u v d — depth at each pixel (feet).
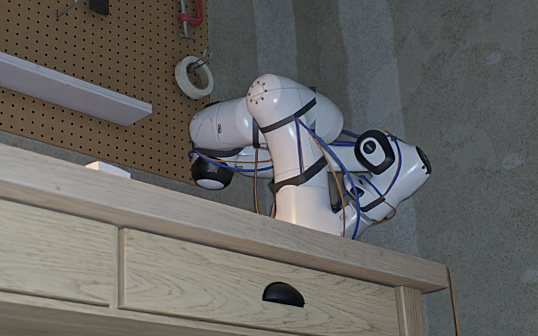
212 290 4.541
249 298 4.725
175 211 4.262
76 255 3.978
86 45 6.788
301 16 9.241
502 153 7.410
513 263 7.100
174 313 4.310
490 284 7.205
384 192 6.407
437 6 8.275
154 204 4.174
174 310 4.311
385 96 8.477
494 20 7.777
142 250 4.275
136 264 4.221
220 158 6.718
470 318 7.263
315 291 5.151
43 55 6.445
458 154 7.726
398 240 7.973
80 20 6.818
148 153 6.936
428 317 7.556
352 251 5.224
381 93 8.521
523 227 7.111
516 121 7.384
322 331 5.090
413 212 7.927
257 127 6.201
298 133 5.709
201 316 4.431
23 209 3.842
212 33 8.080
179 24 7.661
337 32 9.140
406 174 6.350
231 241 4.605
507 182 7.312
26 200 3.844
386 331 5.550
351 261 5.188
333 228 5.638
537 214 7.048
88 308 3.995
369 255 5.340
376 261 5.375
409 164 6.349
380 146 6.422
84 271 3.985
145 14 7.380
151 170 6.906
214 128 6.358
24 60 5.901
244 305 4.681
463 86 7.854
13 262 3.725
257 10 8.699
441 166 7.825
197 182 6.814
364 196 6.426
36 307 3.832
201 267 4.533
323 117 6.036
